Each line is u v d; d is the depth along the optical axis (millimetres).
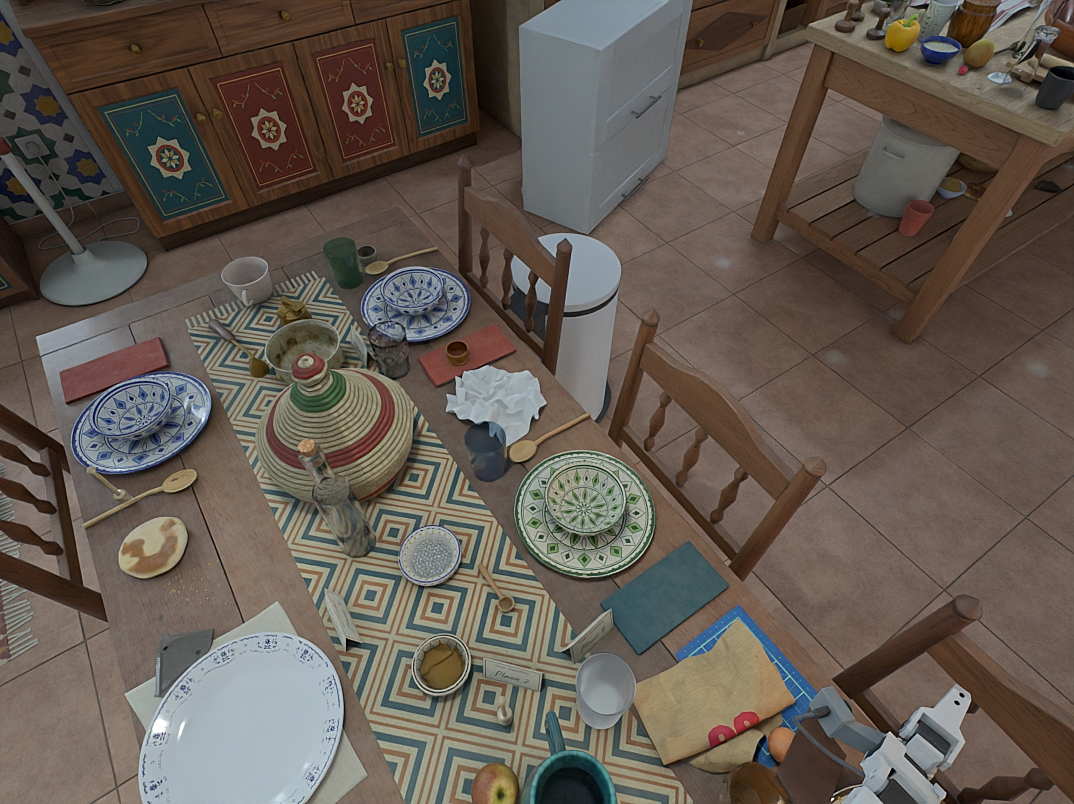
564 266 1239
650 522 1016
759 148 3144
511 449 1113
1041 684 1577
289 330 1215
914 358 2258
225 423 1168
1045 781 766
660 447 2020
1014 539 1820
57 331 1317
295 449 956
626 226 2751
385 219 1560
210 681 875
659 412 1175
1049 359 2253
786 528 1841
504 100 3174
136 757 1481
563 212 2703
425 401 1199
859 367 2233
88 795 1436
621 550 988
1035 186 2560
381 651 908
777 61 3740
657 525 1034
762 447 979
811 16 3775
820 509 1880
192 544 1016
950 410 2112
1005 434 2050
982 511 1876
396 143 2885
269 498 1066
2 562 963
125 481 1090
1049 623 1671
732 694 844
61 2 2037
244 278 1378
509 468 1104
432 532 1004
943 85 1789
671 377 1099
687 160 3079
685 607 941
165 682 877
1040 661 1611
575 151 2449
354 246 1362
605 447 1131
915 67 1838
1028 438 2040
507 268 1436
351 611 945
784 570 1760
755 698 824
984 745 1493
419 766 818
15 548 1811
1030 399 2140
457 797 797
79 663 1614
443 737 839
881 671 925
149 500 1067
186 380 1207
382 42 2549
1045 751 750
